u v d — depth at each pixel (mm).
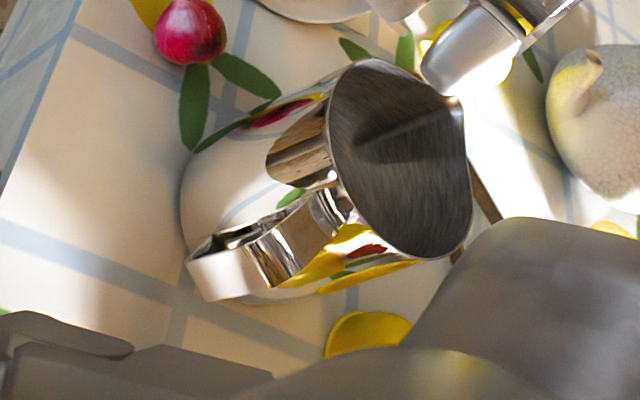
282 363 362
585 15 719
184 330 338
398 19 236
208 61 412
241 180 319
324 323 386
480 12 275
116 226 339
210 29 375
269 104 340
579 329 99
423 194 347
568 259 115
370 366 71
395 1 233
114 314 322
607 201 567
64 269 317
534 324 100
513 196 530
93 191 339
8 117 367
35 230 317
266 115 328
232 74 418
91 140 349
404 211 354
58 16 397
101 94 362
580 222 565
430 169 347
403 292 428
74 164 339
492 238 127
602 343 97
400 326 376
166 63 394
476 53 272
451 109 348
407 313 424
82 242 327
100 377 108
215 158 340
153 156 365
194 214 342
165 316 336
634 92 540
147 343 326
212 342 344
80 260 323
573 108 549
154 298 336
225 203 325
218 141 348
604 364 94
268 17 456
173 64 396
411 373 69
